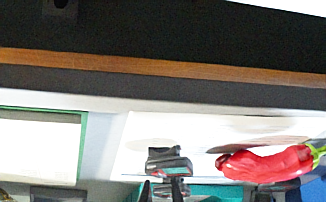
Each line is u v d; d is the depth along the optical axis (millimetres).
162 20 1057
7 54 405
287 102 352
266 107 349
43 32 1019
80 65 405
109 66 406
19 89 342
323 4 326
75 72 351
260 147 449
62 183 618
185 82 354
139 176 600
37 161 502
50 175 571
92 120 393
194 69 411
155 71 407
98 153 497
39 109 371
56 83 346
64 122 370
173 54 1016
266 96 353
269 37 1059
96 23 1040
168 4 1081
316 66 1031
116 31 1034
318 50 1054
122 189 698
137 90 348
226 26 1064
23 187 737
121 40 1023
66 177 577
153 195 623
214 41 1041
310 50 1051
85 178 631
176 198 241
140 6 1072
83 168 572
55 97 348
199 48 1028
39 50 409
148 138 433
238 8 1093
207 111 358
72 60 407
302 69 1023
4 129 396
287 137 415
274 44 1051
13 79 345
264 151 462
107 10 1059
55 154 467
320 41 1067
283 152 422
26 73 348
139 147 465
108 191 721
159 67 409
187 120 380
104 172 587
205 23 1063
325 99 355
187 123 387
